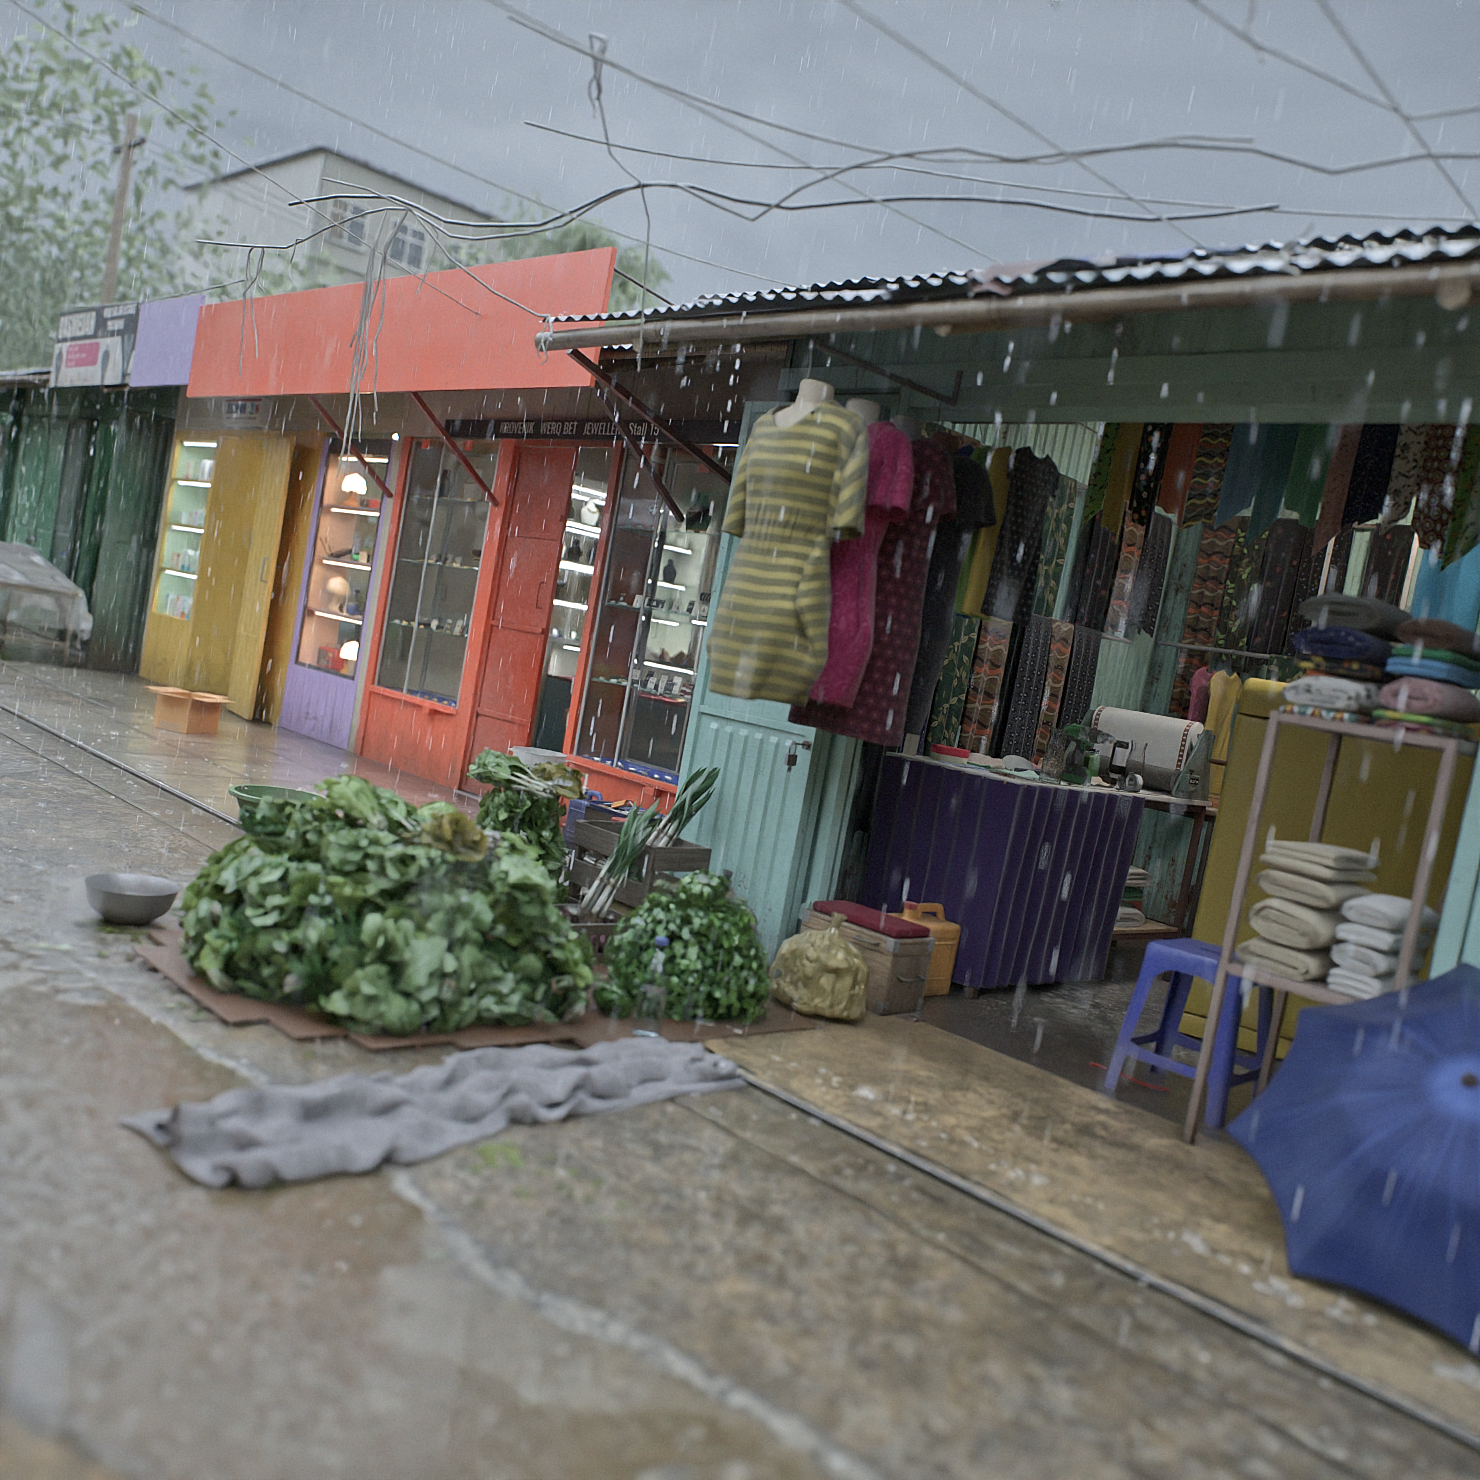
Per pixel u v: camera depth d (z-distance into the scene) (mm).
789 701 4012
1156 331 4026
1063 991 5305
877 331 4803
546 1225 2484
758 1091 3483
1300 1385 2386
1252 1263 2872
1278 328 3761
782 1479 1859
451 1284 2222
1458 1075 2818
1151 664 7280
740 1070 3572
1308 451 4633
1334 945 3601
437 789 7806
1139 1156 3448
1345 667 3460
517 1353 2051
